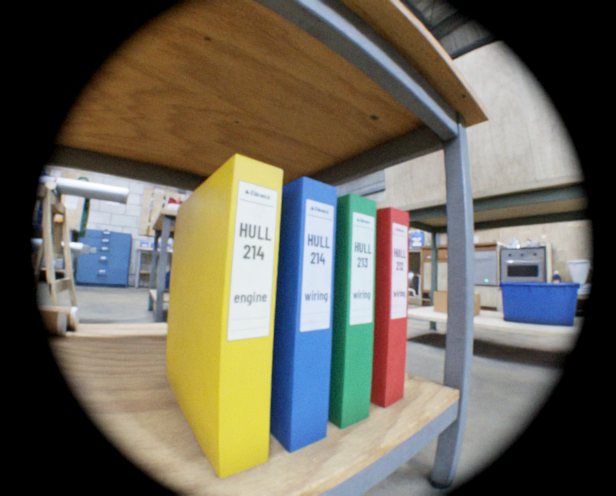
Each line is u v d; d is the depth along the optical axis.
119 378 0.375
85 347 0.483
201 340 0.257
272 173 0.257
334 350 0.325
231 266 0.223
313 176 0.852
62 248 1.700
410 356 1.284
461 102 0.439
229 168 0.240
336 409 0.309
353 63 0.309
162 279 1.520
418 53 0.340
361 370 0.324
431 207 1.478
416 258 4.254
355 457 0.245
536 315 1.121
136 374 0.403
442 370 1.074
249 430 0.223
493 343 1.511
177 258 0.398
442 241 3.914
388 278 0.375
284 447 0.258
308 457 0.244
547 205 1.234
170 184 0.831
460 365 0.418
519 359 1.162
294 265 0.277
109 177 4.069
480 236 3.451
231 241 0.225
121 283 3.751
